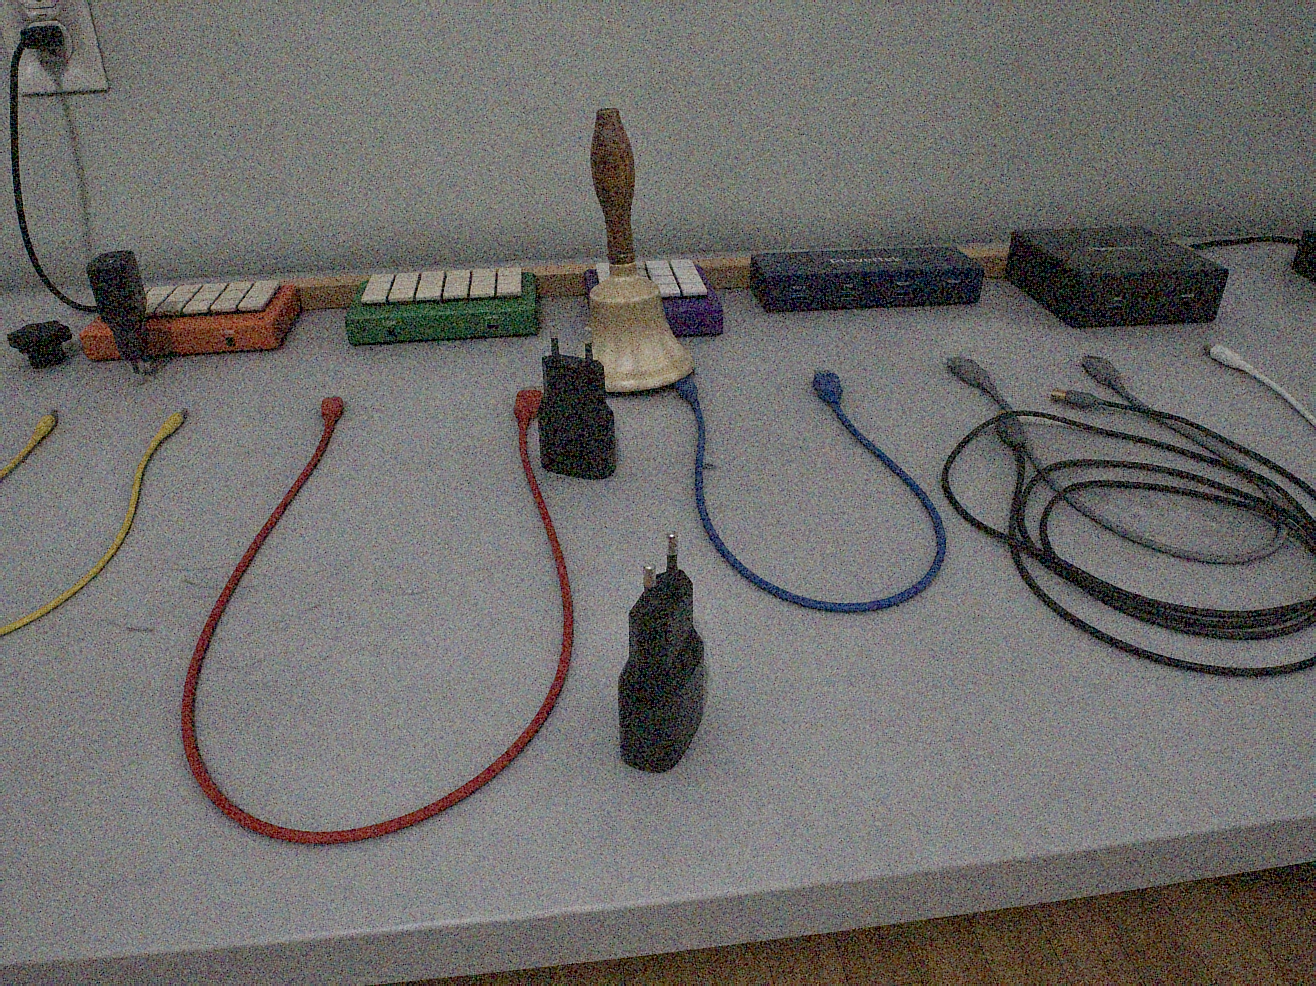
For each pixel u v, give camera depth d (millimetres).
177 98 735
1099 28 796
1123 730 339
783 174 829
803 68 785
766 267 710
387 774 324
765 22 763
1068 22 791
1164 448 524
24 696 355
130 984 271
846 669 369
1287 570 423
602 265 719
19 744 334
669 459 515
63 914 274
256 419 561
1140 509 469
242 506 475
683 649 318
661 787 319
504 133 782
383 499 481
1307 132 867
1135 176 869
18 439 541
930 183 849
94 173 754
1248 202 896
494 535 452
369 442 534
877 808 310
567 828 304
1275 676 362
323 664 372
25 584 418
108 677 365
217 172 767
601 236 837
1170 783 317
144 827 303
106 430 550
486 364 629
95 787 317
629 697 309
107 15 698
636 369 578
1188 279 671
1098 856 298
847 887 289
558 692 355
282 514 469
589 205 821
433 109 765
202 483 496
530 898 281
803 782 320
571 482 494
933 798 313
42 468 511
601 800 314
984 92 813
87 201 764
